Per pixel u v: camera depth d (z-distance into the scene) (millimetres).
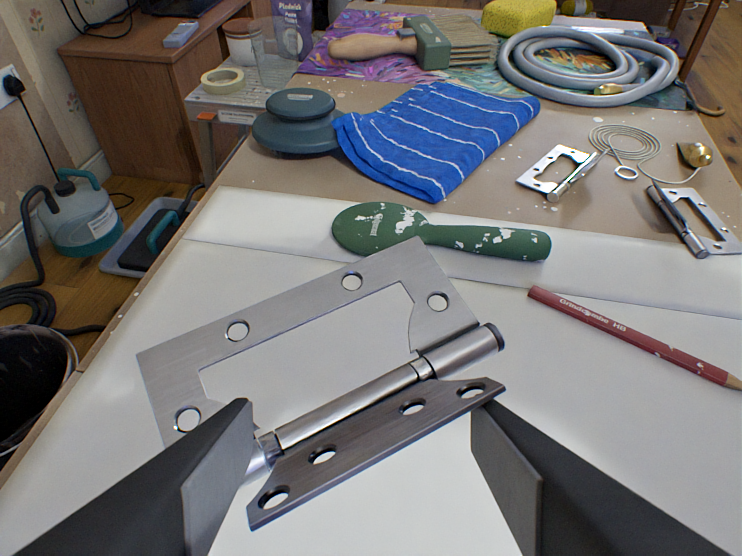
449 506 282
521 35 754
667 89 673
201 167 1723
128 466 298
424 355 145
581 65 735
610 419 320
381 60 746
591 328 375
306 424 131
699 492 286
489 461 111
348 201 491
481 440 118
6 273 1445
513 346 363
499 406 119
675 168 535
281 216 474
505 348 362
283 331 150
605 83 661
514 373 346
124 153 1745
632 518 66
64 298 1388
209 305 392
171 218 1532
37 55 1458
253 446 128
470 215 476
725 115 2176
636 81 695
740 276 415
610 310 388
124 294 1399
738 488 288
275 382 341
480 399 117
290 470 116
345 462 111
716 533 270
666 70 650
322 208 483
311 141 517
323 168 535
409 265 165
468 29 738
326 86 682
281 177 522
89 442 309
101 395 334
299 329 375
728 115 2177
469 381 128
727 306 391
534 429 102
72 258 1507
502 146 567
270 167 536
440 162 509
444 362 143
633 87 644
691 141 577
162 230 1492
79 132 1672
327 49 727
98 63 1504
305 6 1243
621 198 496
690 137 584
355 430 124
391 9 925
